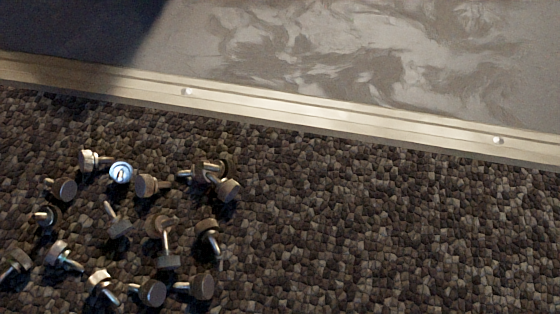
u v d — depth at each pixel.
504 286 0.392
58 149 0.443
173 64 0.504
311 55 0.519
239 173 0.438
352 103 0.484
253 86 0.492
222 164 0.424
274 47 0.523
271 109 0.475
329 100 0.484
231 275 0.387
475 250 0.408
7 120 0.458
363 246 0.405
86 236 0.399
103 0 0.552
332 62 0.515
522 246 0.411
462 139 0.466
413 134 0.466
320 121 0.469
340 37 0.536
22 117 0.460
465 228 0.418
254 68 0.506
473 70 0.519
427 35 0.545
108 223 0.393
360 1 0.570
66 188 0.409
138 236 0.401
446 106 0.490
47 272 0.381
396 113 0.479
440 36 0.545
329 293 0.383
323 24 0.546
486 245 0.410
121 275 0.383
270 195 0.427
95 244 0.396
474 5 0.577
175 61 0.506
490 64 0.525
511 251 0.408
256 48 0.521
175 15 0.544
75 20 0.533
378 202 0.428
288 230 0.410
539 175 0.451
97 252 0.392
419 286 0.389
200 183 0.428
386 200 0.430
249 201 0.423
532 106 0.496
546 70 0.525
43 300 0.369
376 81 0.504
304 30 0.539
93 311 0.367
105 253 0.392
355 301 0.380
